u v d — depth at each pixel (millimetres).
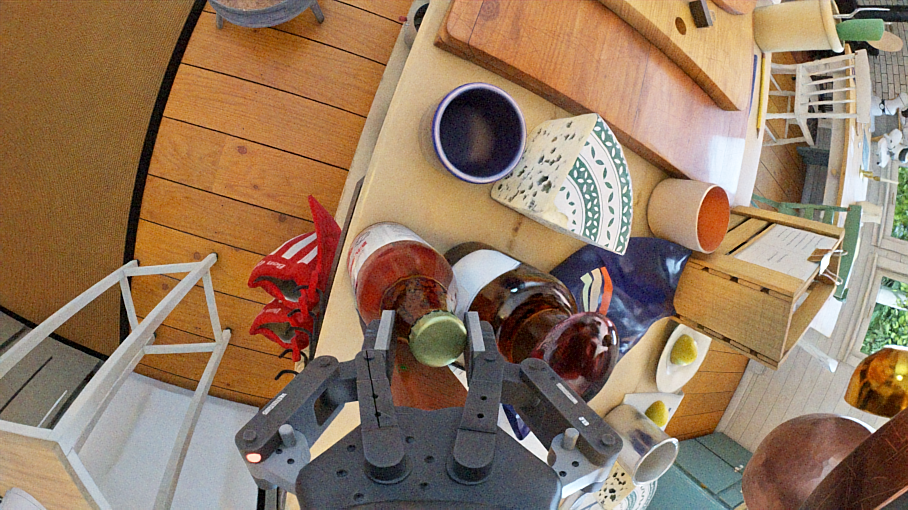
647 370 489
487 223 349
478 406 121
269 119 1037
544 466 103
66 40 688
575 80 308
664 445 418
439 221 334
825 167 2103
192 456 786
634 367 475
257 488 799
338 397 147
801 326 307
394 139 305
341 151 1134
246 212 1076
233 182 1042
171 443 785
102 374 369
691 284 392
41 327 447
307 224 1149
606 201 276
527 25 283
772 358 287
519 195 297
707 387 2263
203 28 891
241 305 1128
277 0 866
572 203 265
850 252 943
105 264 924
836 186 1180
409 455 107
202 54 913
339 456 104
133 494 552
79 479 234
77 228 860
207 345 993
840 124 1163
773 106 1904
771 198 2072
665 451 413
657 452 425
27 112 681
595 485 110
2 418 400
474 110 309
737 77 356
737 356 2354
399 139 306
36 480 196
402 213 322
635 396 491
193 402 716
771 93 1760
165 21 831
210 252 1060
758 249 358
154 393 931
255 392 1203
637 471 416
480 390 129
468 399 125
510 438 115
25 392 536
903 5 819
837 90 1048
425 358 170
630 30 319
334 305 320
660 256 399
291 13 806
